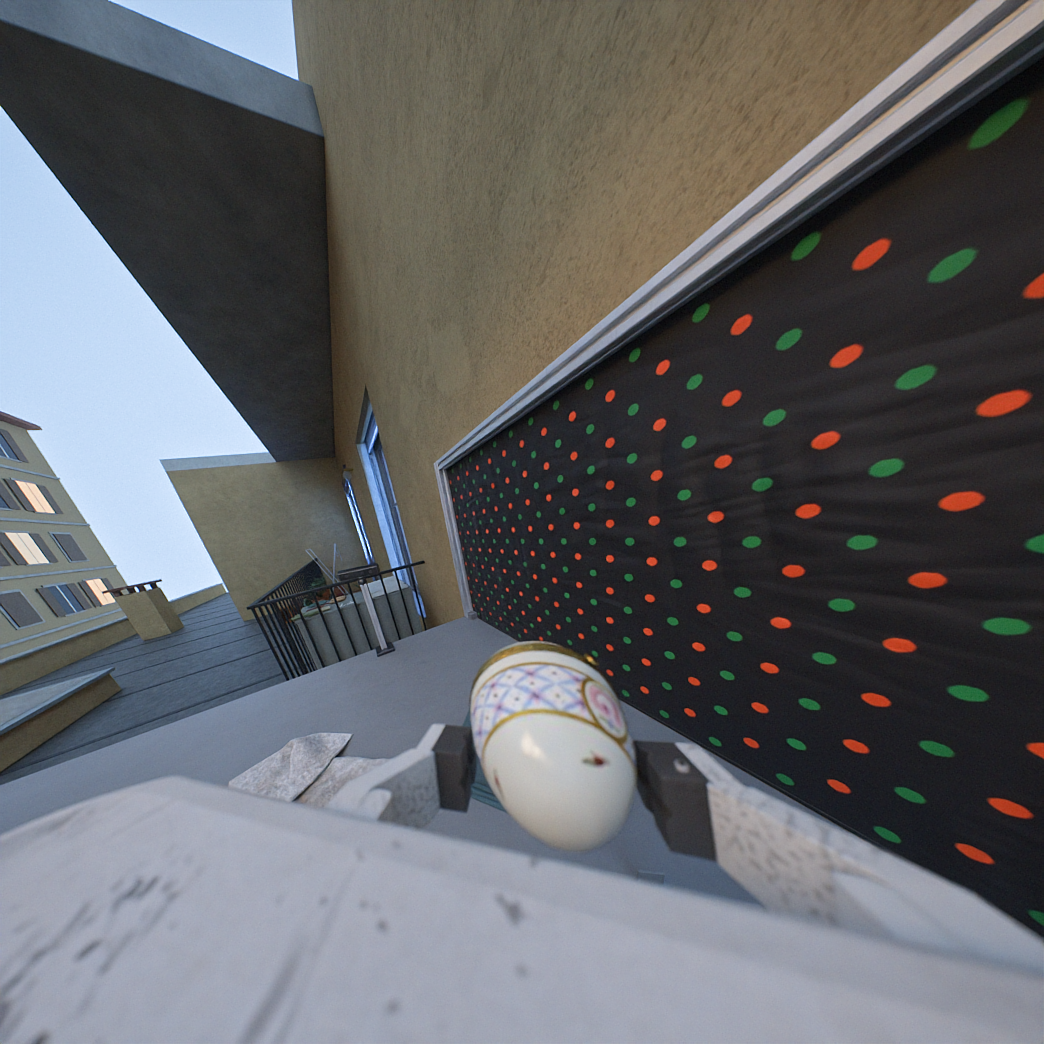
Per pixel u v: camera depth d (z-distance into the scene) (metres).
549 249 0.451
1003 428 0.145
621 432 0.321
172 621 5.609
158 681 3.086
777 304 0.196
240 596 5.146
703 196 0.291
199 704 2.371
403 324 1.004
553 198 0.422
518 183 0.464
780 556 0.234
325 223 1.421
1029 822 0.171
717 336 0.228
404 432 1.356
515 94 0.425
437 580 1.644
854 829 0.245
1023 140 0.124
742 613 0.270
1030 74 0.120
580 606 0.470
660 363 0.268
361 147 0.883
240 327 1.949
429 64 0.550
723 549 0.268
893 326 0.162
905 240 0.152
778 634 0.251
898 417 0.169
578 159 0.379
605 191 0.363
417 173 0.682
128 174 1.113
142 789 0.054
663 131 0.302
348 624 1.693
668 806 0.054
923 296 0.152
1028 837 0.173
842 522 0.200
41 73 0.863
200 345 2.036
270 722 0.584
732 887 0.229
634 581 0.364
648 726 0.394
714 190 0.283
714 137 0.273
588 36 0.332
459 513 0.805
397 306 1.003
